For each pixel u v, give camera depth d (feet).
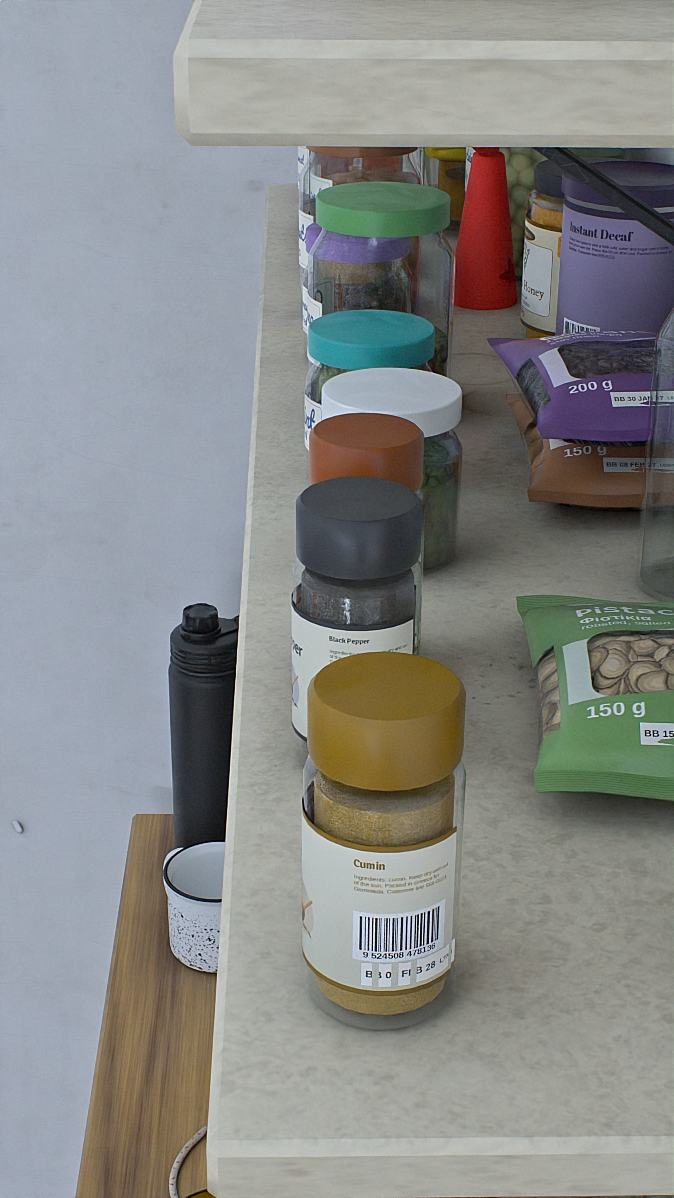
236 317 5.176
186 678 5.043
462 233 3.700
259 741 2.092
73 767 5.810
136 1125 4.382
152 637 5.614
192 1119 4.403
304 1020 1.633
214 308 5.163
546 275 3.367
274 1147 1.490
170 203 5.030
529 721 2.141
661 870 1.857
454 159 4.166
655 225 1.536
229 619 5.126
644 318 3.085
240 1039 1.608
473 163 3.647
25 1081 6.360
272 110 1.121
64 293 5.133
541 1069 1.575
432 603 2.435
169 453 5.351
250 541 2.621
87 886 6.010
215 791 5.169
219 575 5.528
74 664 5.649
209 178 5.002
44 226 5.049
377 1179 1.501
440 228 2.928
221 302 5.156
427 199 2.946
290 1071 1.569
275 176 5.004
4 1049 6.297
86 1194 4.171
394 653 1.594
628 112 1.127
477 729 2.122
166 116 4.926
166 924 5.133
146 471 5.374
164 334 5.193
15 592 5.536
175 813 5.283
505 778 2.021
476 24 1.181
